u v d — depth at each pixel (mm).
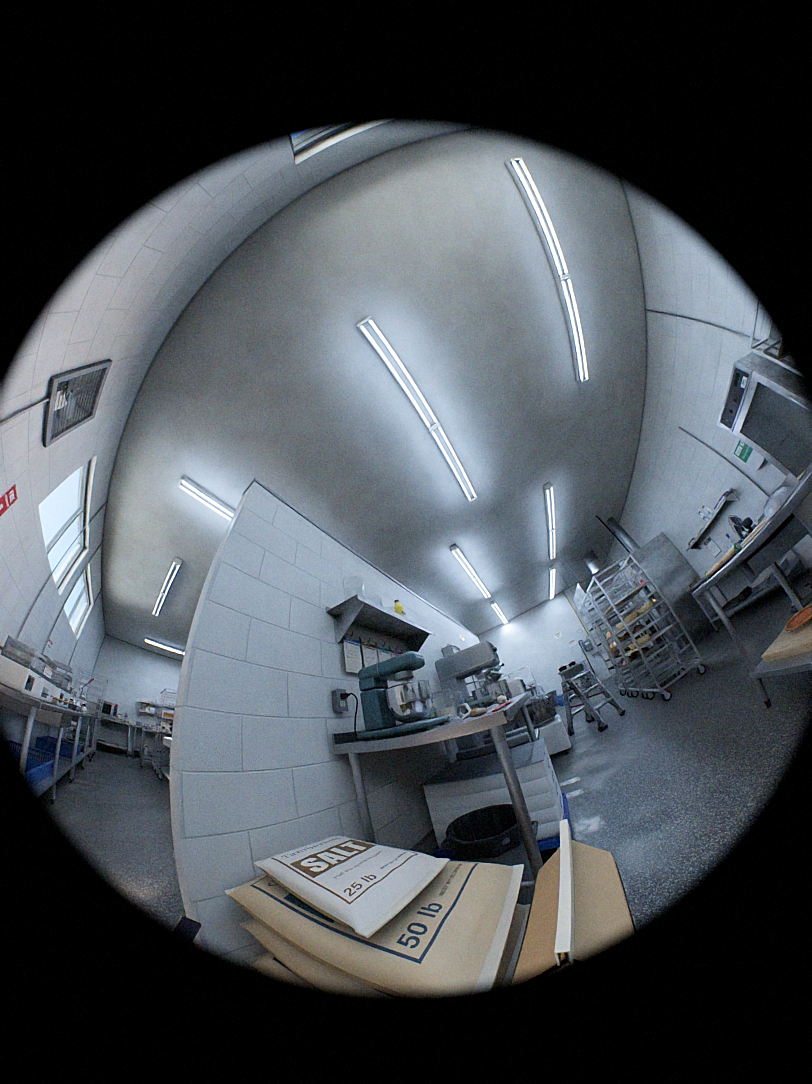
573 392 1993
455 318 1375
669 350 1121
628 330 1280
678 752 569
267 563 1082
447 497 2970
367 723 898
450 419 2156
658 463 2431
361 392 1790
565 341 1518
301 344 1338
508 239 768
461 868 256
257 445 1896
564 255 793
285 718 732
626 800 534
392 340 1476
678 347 981
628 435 2527
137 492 1683
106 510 1603
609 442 2614
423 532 3382
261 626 878
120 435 1167
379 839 627
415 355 1609
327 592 1405
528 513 3537
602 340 1449
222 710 550
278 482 2269
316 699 913
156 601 3100
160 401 1196
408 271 1023
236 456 1901
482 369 1772
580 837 475
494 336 1516
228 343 1123
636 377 1757
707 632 1899
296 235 629
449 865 275
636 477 3161
